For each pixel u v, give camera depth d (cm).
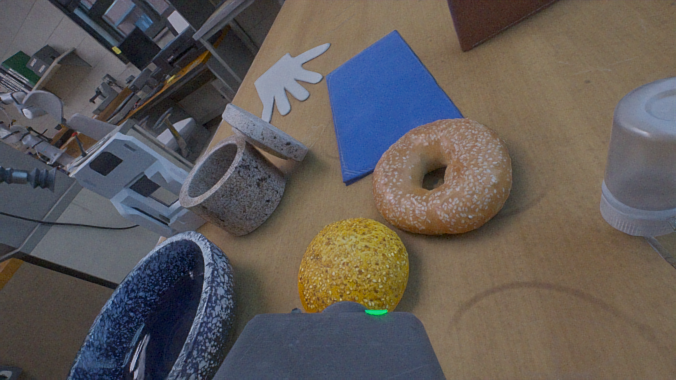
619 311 11.6
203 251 21.8
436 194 16.6
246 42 275.2
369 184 23.6
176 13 248.1
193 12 219.2
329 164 28.2
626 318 11.4
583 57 19.3
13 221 103.1
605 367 11.0
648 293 11.5
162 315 27.1
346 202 23.8
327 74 40.6
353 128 28.9
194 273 27.5
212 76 298.1
